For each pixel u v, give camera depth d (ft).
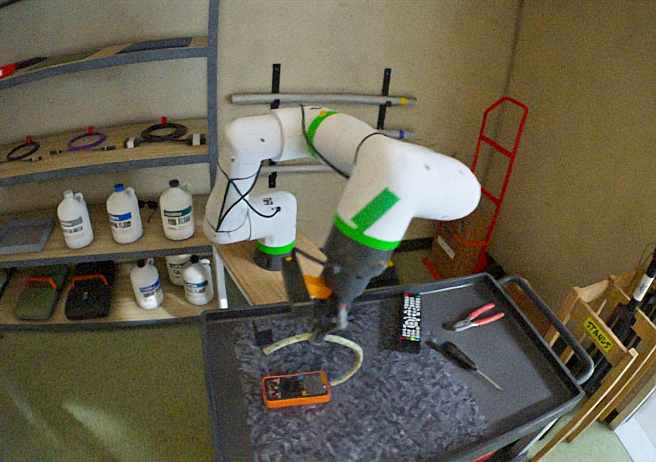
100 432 4.306
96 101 5.278
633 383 4.298
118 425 4.494
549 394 2.467
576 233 5.914
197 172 6.537
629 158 4.596
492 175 8.156
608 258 5.201
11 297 5.604
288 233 4.166
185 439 4.564
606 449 4.360
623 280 4.371
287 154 2.881
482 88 7.134
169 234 5.427
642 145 4.296
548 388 2.518
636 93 4.201
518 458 2.834
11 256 4.607
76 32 4.525
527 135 6.904
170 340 6.068
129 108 5.545
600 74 4.836
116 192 4.996
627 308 3.486
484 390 2.534
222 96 5.943
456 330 3.024
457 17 6.159
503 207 7.895
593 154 5.343
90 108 5.301
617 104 4.636
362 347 2.847
